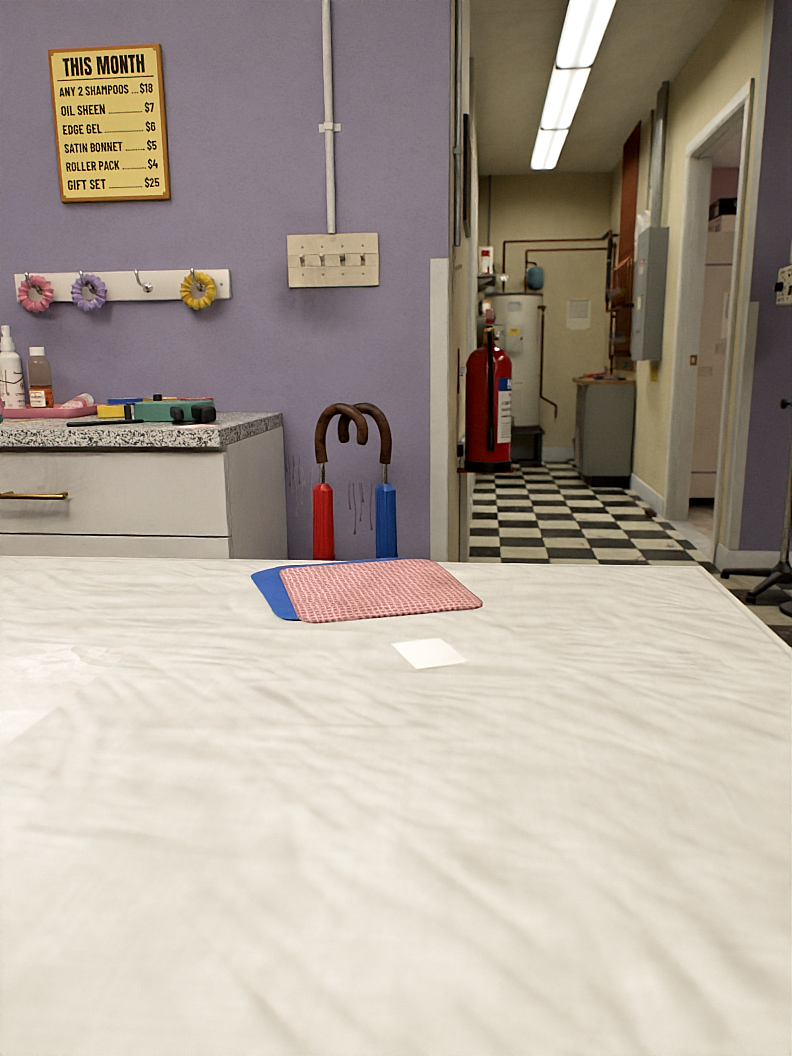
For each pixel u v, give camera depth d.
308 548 1.954
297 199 1.785
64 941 0.393
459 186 1.969
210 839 0.475
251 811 0.504
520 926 0.400
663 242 4.918
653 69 4.620
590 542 4.280
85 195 1.822
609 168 7.068
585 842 0.469
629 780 0.536
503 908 0.413
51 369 1.930
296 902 0.419
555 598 0.939
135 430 1.457
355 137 1.744
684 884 0.431
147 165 1.793
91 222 1.845
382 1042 0.333
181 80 1.759
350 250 1.789
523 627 0.840
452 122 1.897
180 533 1.510
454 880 0.436
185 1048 0.331
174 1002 0.355
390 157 1.745
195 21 1.730
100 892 0.429
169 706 0.657
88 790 0.530
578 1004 0.352
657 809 0.502
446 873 0.442
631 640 0.799
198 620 0.872
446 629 0.836
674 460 4.733
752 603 3.211
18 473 1.520
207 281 1.793
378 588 0.960
